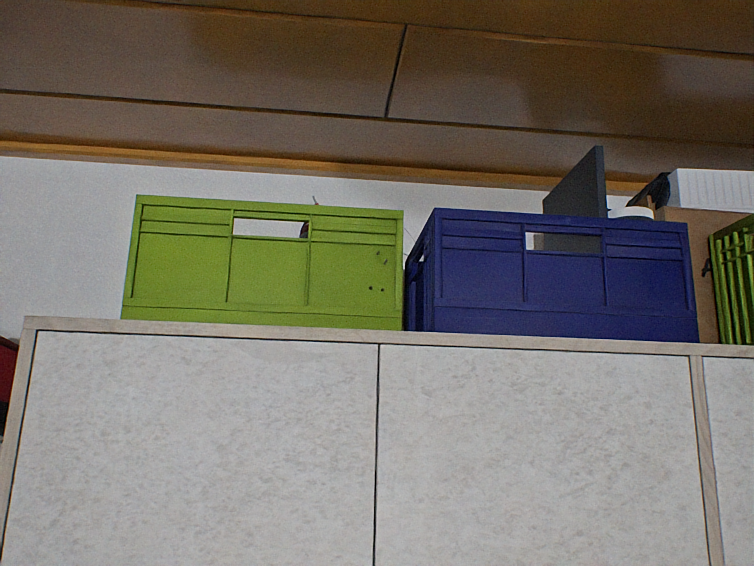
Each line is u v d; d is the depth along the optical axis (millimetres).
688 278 924
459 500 720
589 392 768
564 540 722
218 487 697
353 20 901
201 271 956
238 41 949
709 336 1056
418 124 1188
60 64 1021
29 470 681
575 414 760
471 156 1318
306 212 990
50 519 671
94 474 687
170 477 694
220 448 707
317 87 1070
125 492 686
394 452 726
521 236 913
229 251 961
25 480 678
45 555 662
